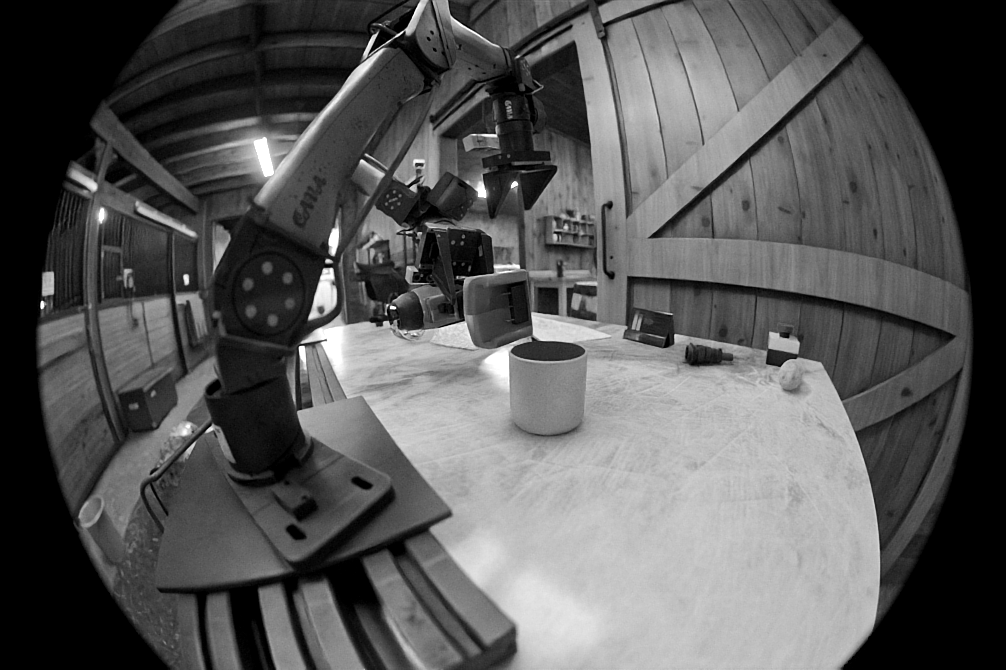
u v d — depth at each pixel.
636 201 0.862
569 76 1.974
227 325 0.094
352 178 0.433
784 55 0.231
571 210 3.474
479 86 1.414
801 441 0.183
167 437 1.125
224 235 3.965
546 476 0.217
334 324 6.182
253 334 0.107
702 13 0.350
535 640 0.086
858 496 0.079
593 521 0.165
